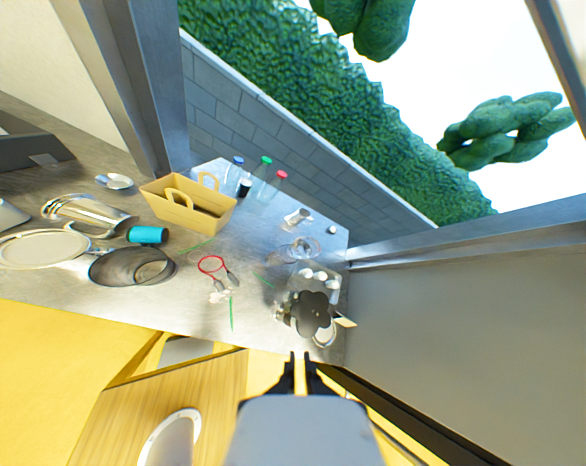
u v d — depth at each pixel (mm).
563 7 125
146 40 276
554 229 368
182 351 782
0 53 359
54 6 211
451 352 377
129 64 302
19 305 740
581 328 279
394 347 469
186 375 427
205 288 445
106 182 458
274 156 1671
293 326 333
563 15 127
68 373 710
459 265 485
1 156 343
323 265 714
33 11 275
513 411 275
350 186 1750
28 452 584
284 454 79
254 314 474
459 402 322
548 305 320
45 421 629
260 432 90
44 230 276
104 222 357
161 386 396
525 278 367
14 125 351
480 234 461
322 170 1671
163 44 299
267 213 750
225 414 425
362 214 2109
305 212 780
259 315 479
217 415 417
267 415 101
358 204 1964
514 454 252
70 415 661
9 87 440
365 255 780
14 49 342
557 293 322
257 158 1756
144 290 376
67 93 406
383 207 1896
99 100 398
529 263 378
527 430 257
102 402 343
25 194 362
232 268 516
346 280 779
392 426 1326
